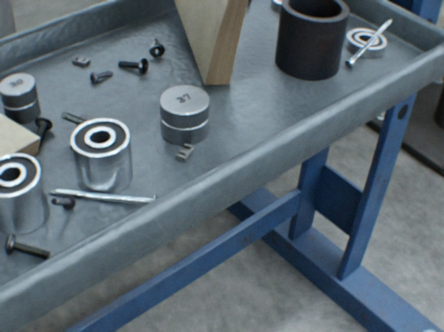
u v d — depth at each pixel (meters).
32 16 0.668
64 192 0.378
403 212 1.081
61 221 0.363
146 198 0.374
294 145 0.397
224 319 0.892
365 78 0.504
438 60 0.494
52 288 0.304
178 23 0.562
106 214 0.370
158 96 0.468
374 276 0.903
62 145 0.418
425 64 0.478
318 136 0.414
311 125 0.402
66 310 0.886
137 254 0.342
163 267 0.963
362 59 0.529
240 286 0.941
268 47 0.535
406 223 1.060
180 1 0.524
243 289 0.936
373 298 0.870
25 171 0.345
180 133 0.415
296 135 0.393
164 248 0.993
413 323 0.836
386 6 0.557
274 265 0.976
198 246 1.000
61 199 0.358
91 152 0.363
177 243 1.003
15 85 0.422
